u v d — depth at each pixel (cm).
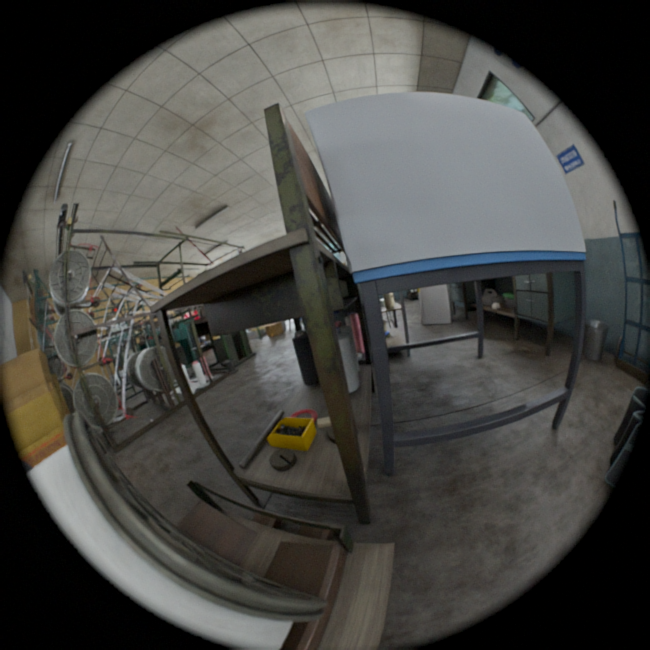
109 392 78.8
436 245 34.9
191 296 35.6
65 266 37.1
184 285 29.7
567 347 64.3
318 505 48.9
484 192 26.6
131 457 63.5
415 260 37.6
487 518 21.2
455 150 25.1
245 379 200.5
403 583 13.1
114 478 7.0
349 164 34.9
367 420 65.2
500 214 26.7
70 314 47.3
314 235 25.7
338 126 31.6
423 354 161.2
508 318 178.6
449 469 47.9
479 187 26.7
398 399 106.4
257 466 49.7
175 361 37.4
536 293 82.1
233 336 288.7
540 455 26.8
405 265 38.7
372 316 44.7
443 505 34.7
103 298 338.0
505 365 93.9
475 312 255.1
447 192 30.3
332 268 41.3
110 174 74.0
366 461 45.8
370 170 34.1
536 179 16.8
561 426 27.9
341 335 82.7
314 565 15.4
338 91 102.4
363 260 40.6
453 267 36.2
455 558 14.4
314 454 53.1
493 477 34.0
